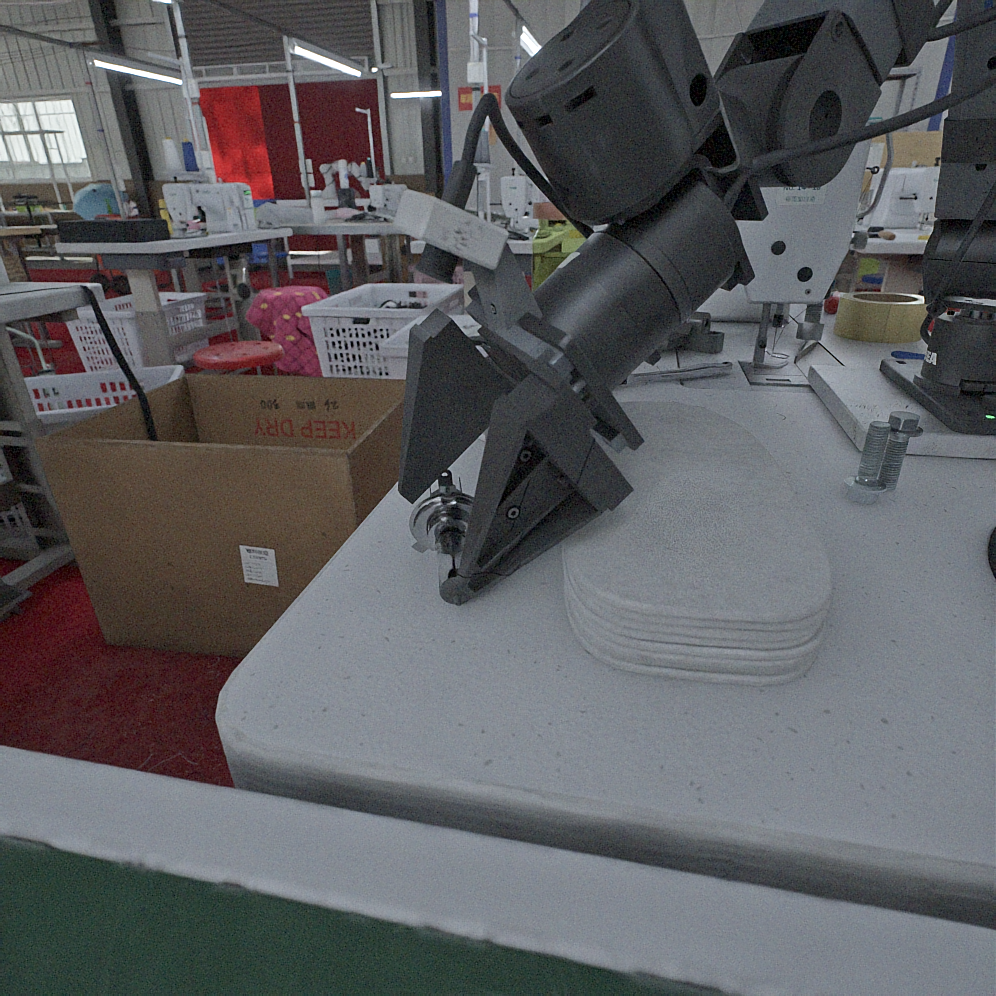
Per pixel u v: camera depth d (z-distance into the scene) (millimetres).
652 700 250
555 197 323
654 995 150
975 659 268
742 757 224
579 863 180
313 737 236
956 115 429
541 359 258
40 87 10983
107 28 10190
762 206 301
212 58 10152
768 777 217
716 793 211
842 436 508
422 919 167
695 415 452
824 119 312
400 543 365
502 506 274
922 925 163
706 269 288
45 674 1391
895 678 259
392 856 182
